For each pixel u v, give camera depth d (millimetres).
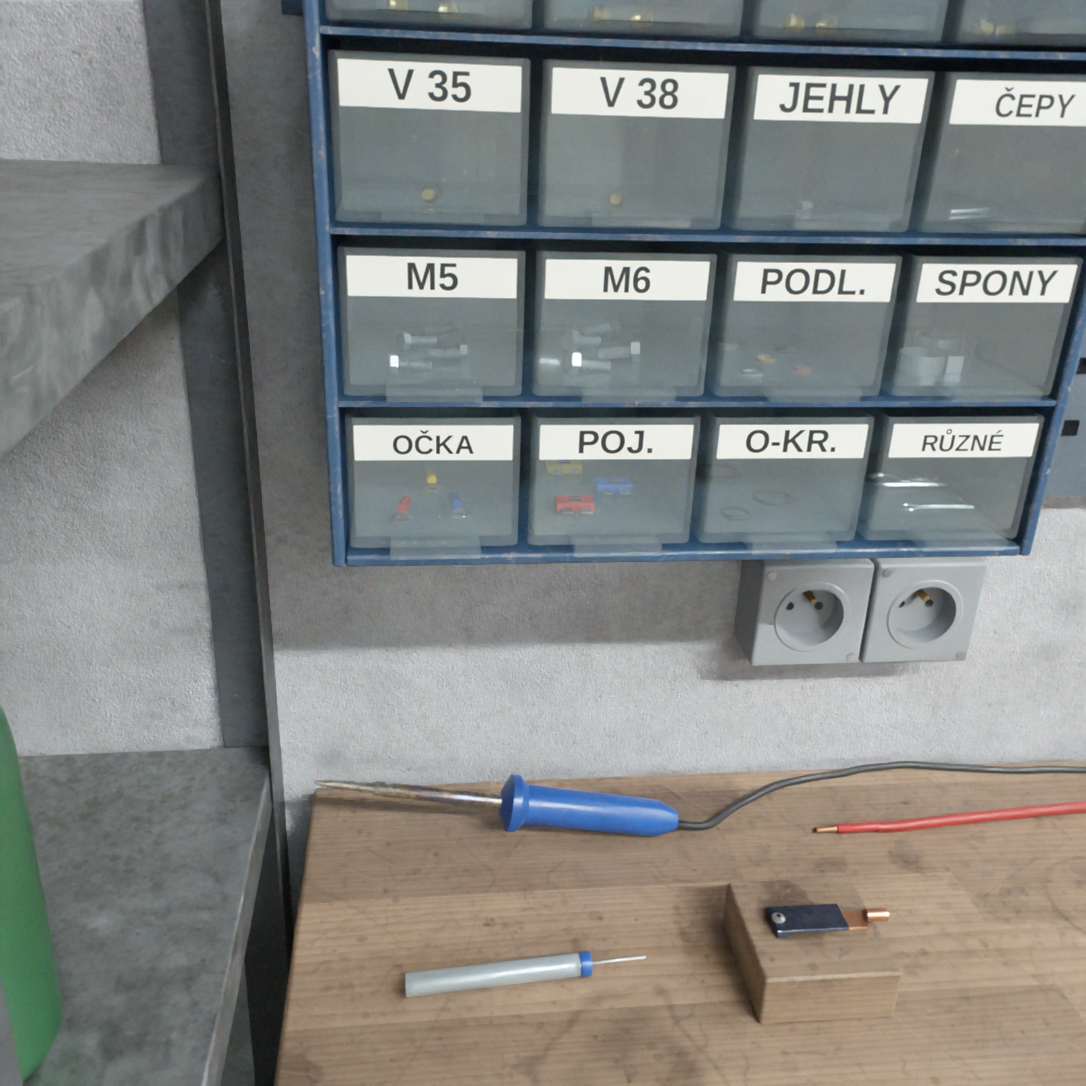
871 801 714
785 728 749
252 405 601
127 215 384
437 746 723
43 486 621
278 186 569
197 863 594
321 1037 529
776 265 465
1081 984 579
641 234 453
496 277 453
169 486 629
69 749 692
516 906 614
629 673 717
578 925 602
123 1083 469
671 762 750
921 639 687
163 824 623
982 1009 561
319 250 441
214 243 515
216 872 588
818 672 733
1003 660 746
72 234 342
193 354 593
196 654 675
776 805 707
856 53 434
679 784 723
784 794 718
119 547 641
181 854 600
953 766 747
